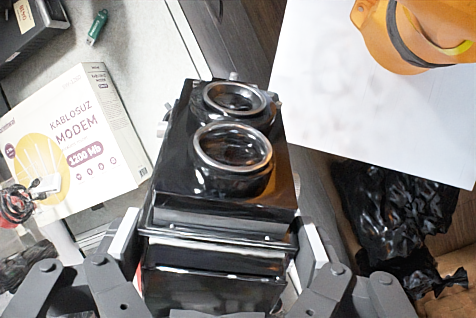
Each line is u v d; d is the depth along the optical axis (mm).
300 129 549
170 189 140
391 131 521
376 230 1171
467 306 1238
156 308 160
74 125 488
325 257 133
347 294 120
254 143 162
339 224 1551
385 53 452
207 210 145
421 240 1180
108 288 106
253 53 1054
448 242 1470
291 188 155
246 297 152
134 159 510
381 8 398
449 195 1191
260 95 191
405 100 505
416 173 529
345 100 523
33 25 467
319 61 516
